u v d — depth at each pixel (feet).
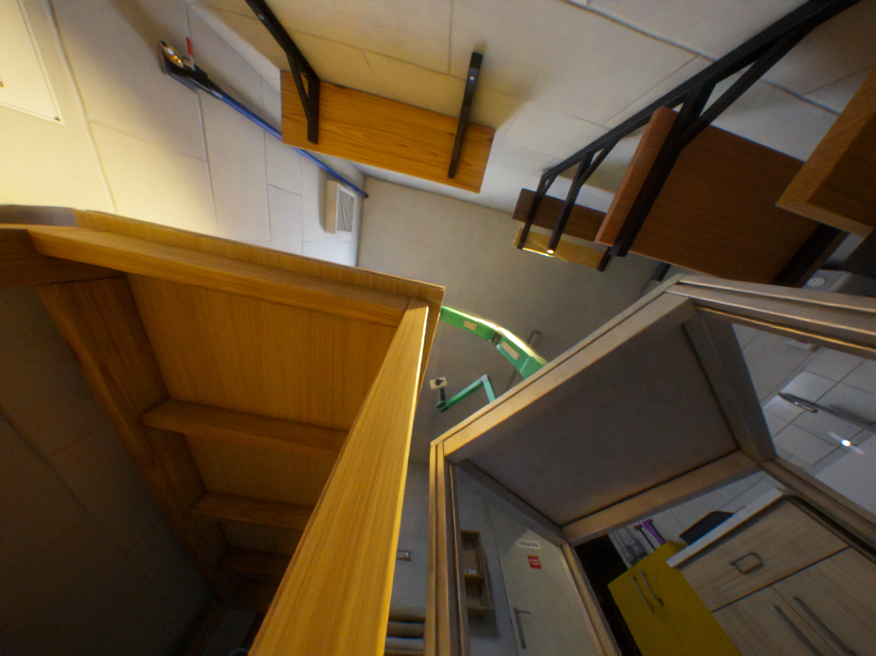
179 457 1.875
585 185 2.925
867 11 0.761
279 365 1.570
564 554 1.804
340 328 1.446
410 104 2.094
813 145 1.371
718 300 0.832
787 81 1.059
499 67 1.441
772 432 3.695
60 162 1.114
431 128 2.166
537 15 1.076
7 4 0.881
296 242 3.348
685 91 1.189
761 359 4.013
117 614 1.807
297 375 1.605
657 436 1.463
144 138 1.418
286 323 1.432
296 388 1.655
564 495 1.745
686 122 1.167
